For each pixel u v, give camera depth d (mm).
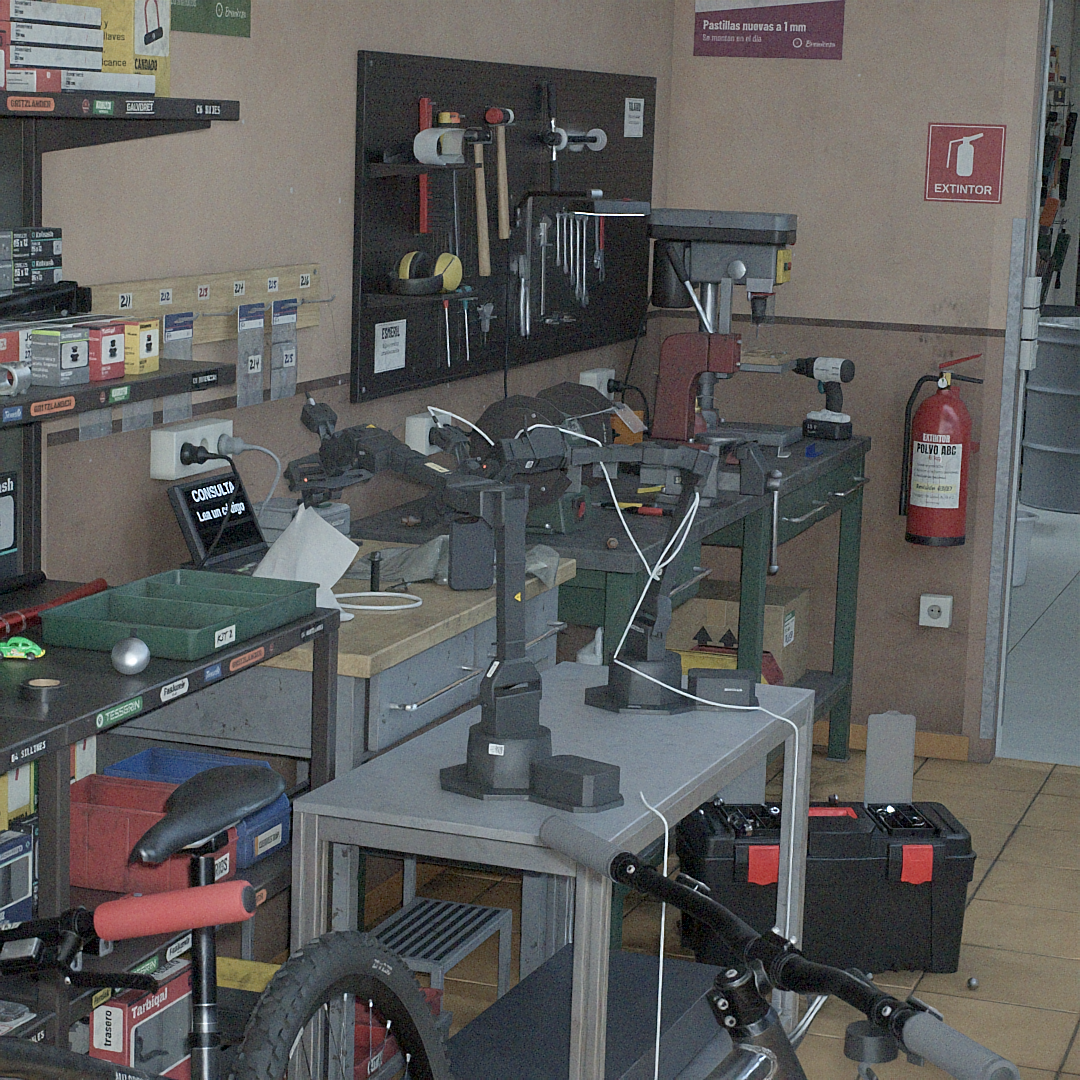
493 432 5061
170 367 3765
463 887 5789
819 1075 4720
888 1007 2105
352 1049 4067
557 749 4061
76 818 3622
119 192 4198
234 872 3720
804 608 6950
